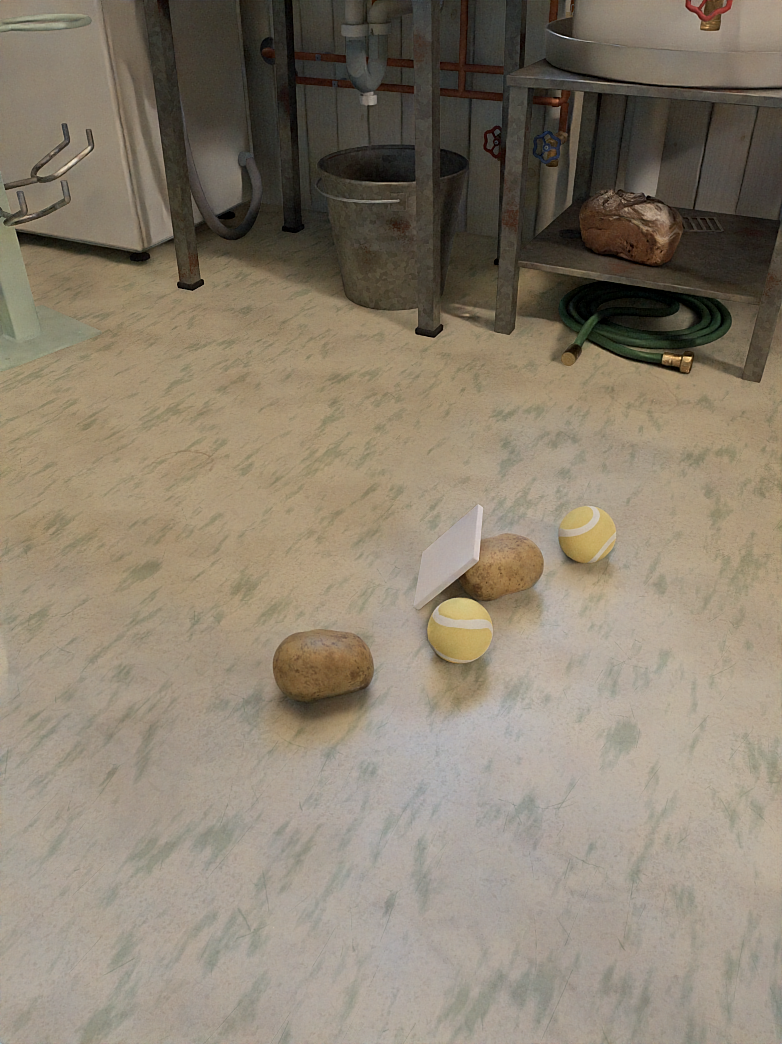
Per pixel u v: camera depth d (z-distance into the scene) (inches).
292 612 38.23
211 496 45.53
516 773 31.22
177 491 45.93
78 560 41.28
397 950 26.05
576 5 53.25
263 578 40.12
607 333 60.25
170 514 44.25
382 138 78.36
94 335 61.74
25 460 48.54
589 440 49.82
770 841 28.90
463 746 32.22
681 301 65.76
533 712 33.52
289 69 71.96
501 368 57.28
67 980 25.37
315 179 83.57
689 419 51.69
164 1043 23.96
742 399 53.65
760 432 50.42
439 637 34.24
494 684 34.71
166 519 43.91
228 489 46.04
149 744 32.39
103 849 28.85
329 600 38.85
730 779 30.93
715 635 36.86
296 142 75.94
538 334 61.56
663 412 52.39
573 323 61.67
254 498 45.35
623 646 36.37
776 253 50.78
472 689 34.50
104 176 68.82
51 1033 24.18
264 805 30.21
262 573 40.41
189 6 68.97
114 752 32.10
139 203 69.83
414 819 29.72
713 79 47.50
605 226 57.80
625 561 40.92
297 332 62.13
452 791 30.63
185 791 30.70
